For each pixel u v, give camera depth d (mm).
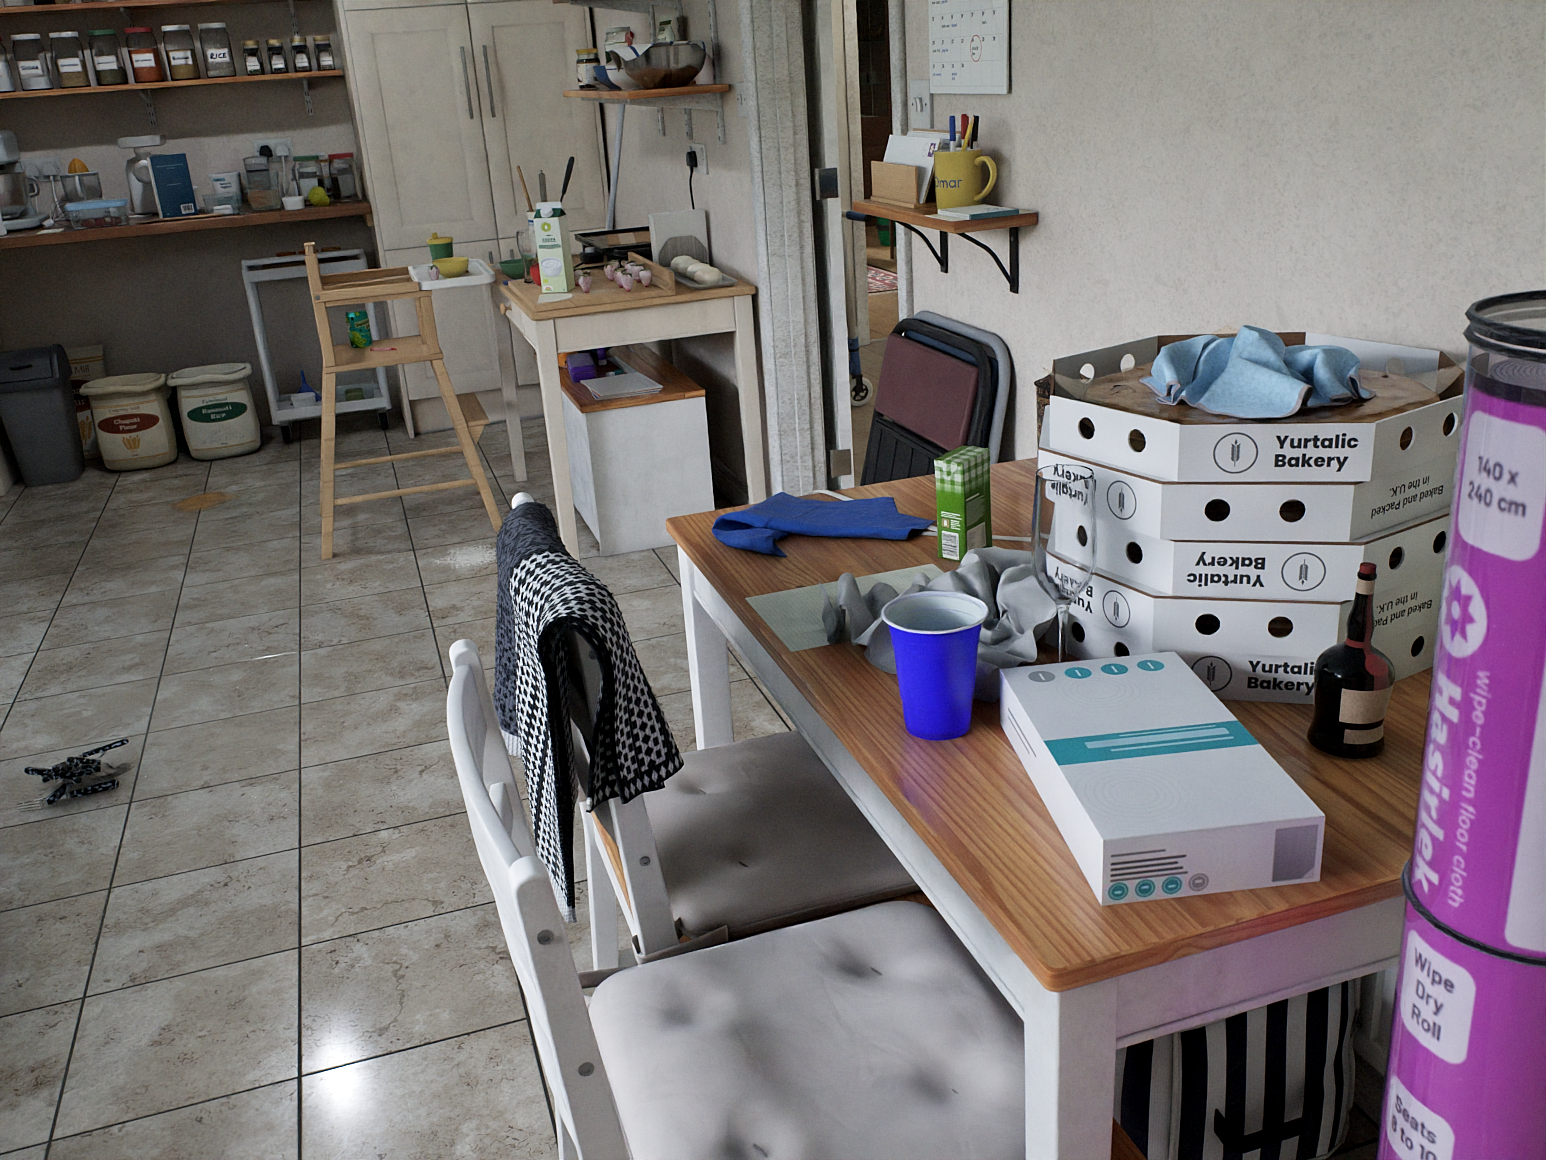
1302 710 1232
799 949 1350
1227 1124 1552
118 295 5442
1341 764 1139
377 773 2801
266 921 2329
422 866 2459
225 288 5555
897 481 1959
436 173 5116
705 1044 1230
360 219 5630
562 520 3756
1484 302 772
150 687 3287
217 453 5261
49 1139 1875
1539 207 1289
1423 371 1376
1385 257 1488
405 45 4944
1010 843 1061
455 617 3579
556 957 873
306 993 2137
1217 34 1694
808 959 1336
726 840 1574
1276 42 1595
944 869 1123
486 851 944
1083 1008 946
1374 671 1118
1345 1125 1663
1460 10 1337
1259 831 967
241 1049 2022
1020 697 1172
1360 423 1139
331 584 3879
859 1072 1186
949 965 1314
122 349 5509
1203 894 982
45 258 5320
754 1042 1227
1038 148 2159
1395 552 1264
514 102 5121
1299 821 968
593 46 5228
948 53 2378
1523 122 1290
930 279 2636
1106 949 931
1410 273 1458
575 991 886
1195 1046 1519
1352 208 1523
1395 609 1237
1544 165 1276
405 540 4205
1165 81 1812
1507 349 710
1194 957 974
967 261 2469
